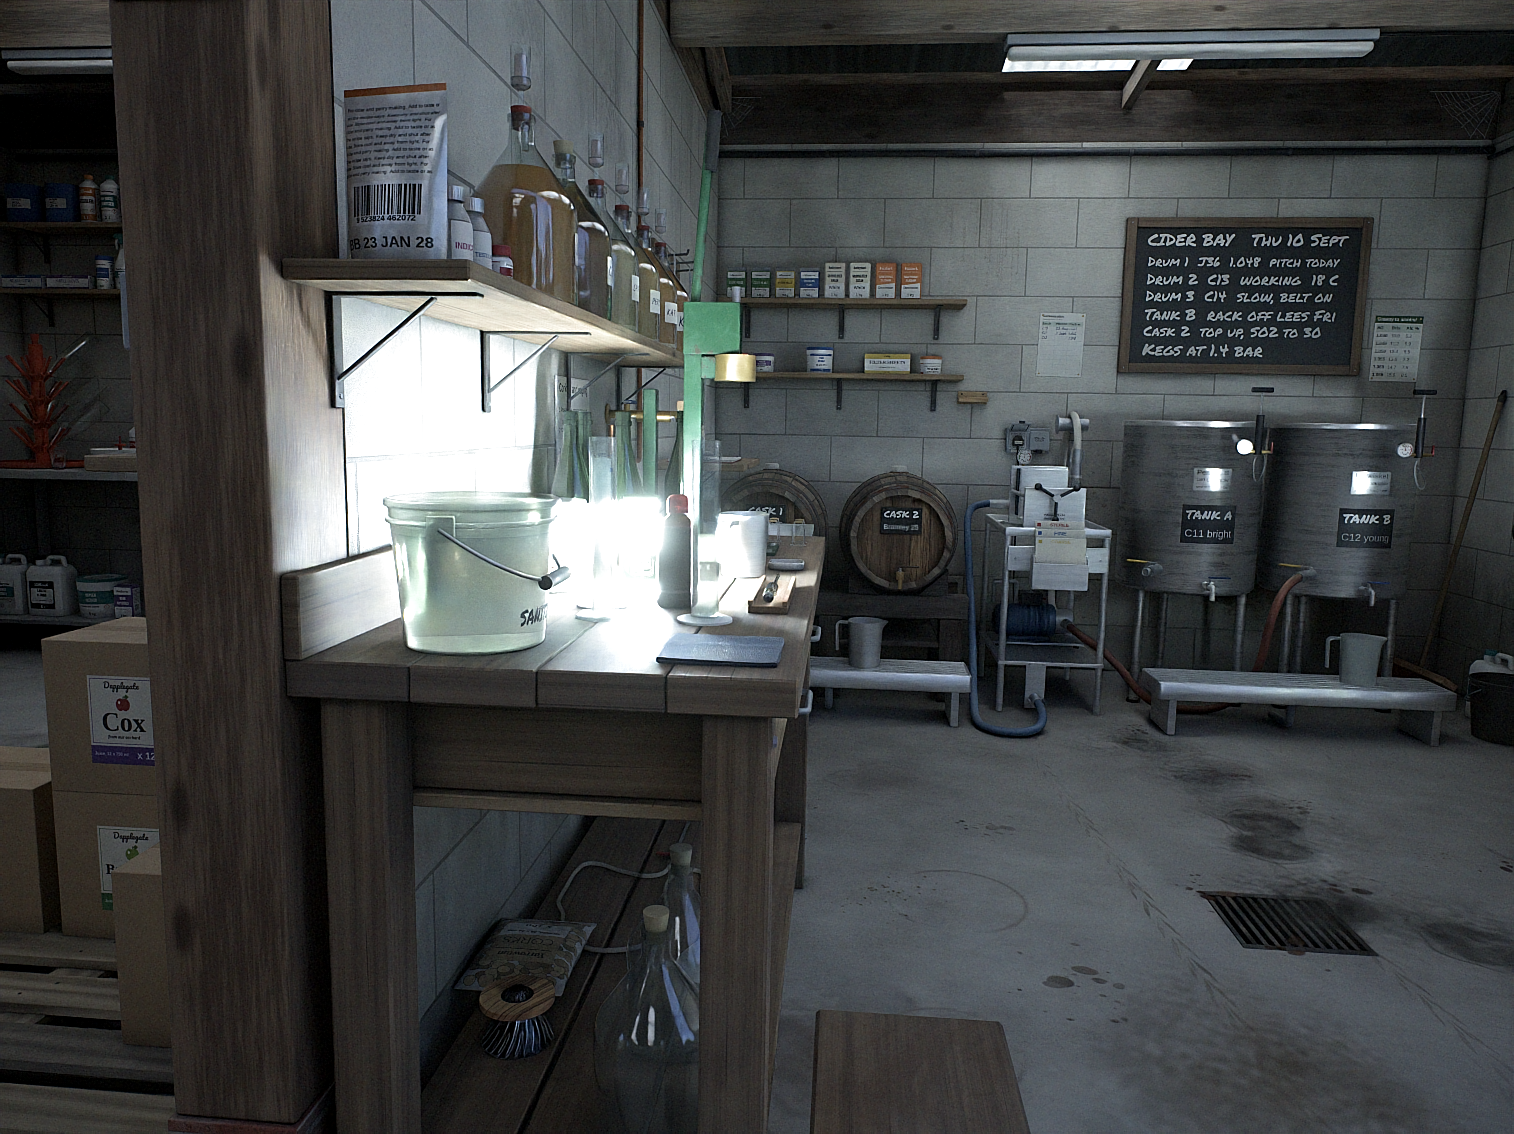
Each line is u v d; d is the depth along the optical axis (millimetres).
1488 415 4629
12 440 5375
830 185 4951
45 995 1848
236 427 1161
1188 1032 2059
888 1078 1416
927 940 2407
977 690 4693
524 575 1237
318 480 1278
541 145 2160
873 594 4448
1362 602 4973
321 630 1251
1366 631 4988
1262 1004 2164
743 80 4968
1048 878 2750
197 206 1132
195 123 1120
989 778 3523
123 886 1670
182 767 1221
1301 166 4747
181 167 1128
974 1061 1457
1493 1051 2013
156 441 1172
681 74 3856
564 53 2309
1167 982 2243
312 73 1236
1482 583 4636
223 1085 1272
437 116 1181
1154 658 5099
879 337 5022
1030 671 4321
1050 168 4849
